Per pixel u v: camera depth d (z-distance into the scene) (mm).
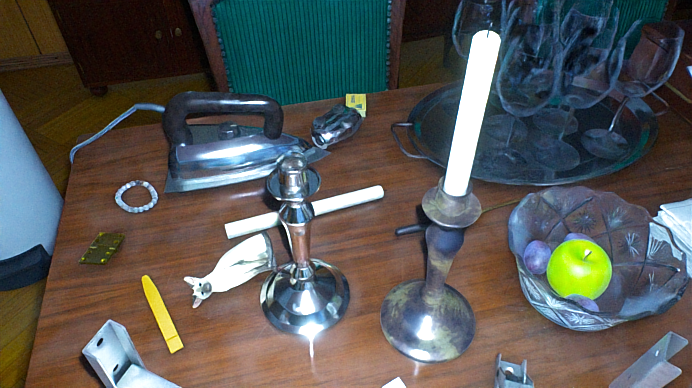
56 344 596
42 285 1582
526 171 804
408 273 667
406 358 581
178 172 754
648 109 905
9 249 1526
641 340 595
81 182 798
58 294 647
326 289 617
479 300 636
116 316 623
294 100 1092
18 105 2295
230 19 969
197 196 774
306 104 949
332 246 701
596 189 779
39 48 2494
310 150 814
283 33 1007
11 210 1465
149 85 2408
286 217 517
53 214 1615
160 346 593
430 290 560
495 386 546
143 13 2103
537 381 560
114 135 885
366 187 786
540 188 781
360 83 1103
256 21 982
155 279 663
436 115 914
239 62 1016
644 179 794
